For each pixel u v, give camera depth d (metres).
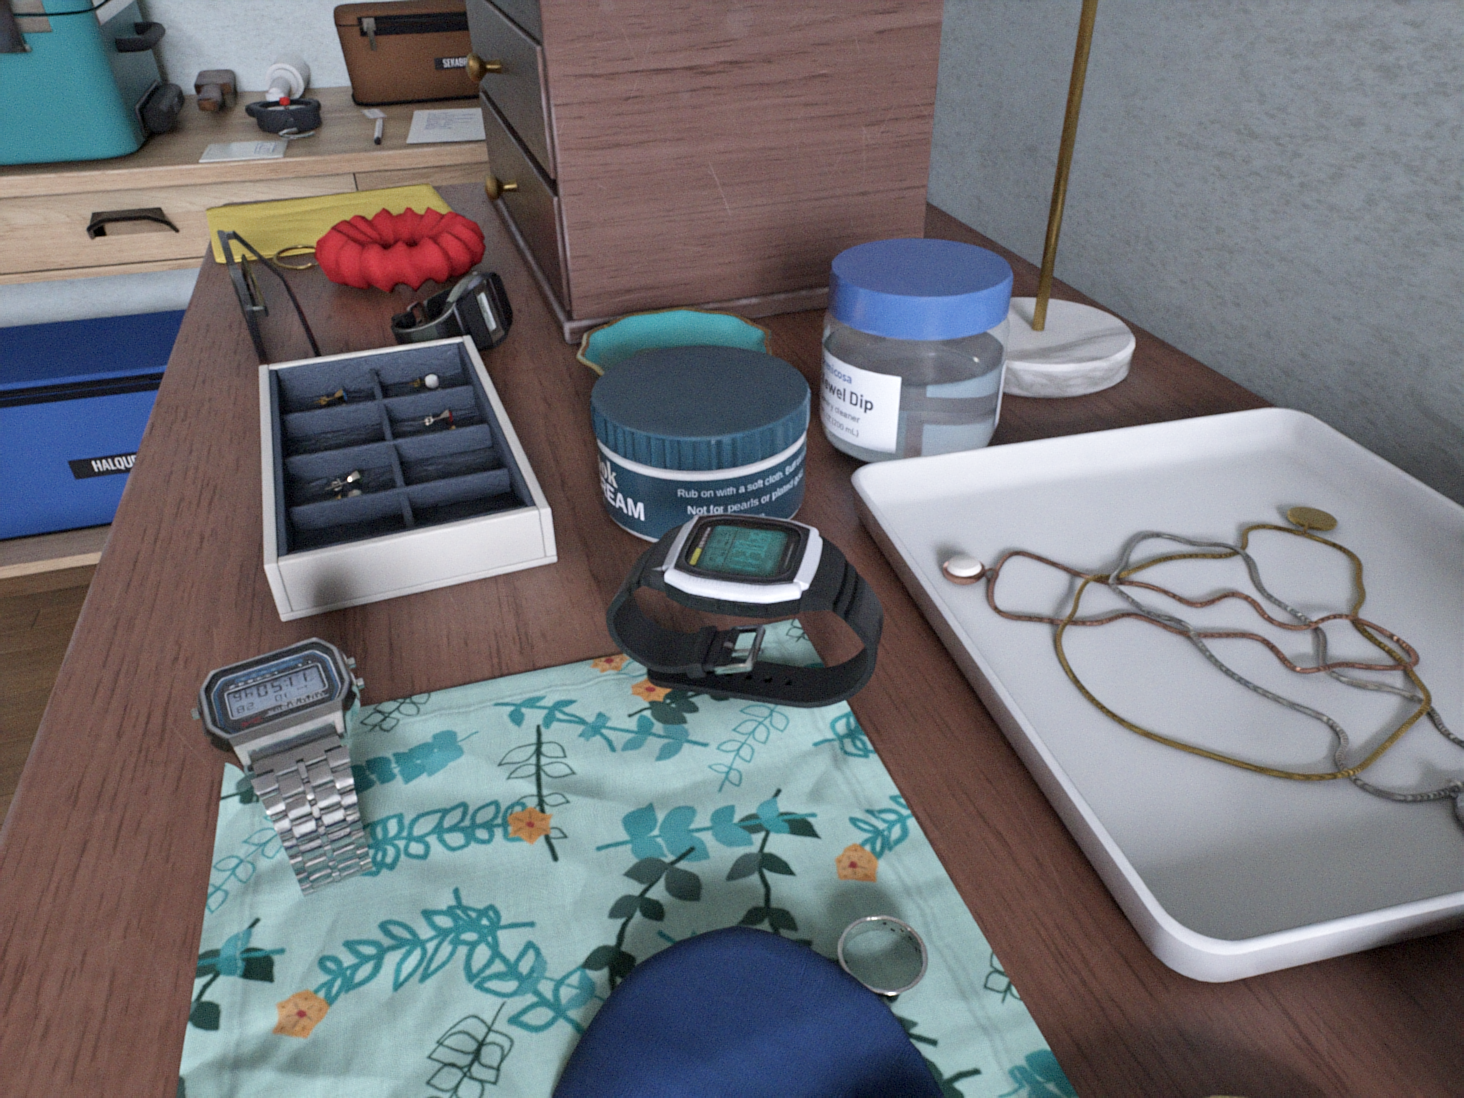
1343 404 0.452
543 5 0.460
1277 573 0.355
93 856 0.269
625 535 0.389
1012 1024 0.225
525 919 0.249
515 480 0.383
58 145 1.282
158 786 0.289
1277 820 0.266
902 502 0.396
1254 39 0.466
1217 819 0.267
